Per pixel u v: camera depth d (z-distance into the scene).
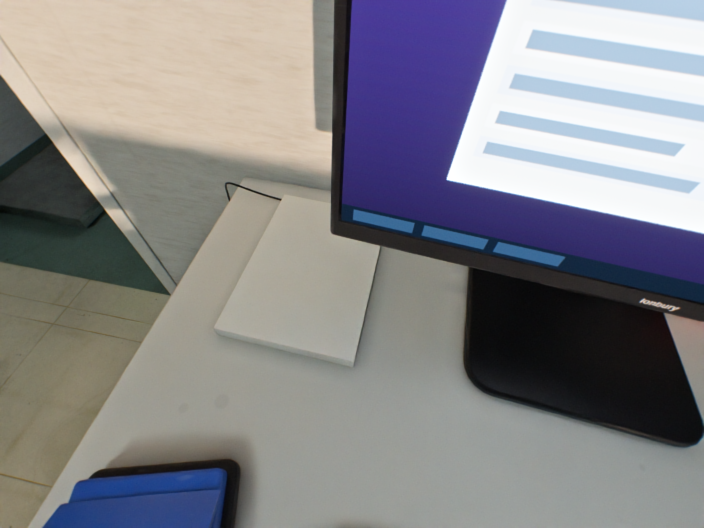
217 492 0.228
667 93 0.155
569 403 0.307
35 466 0.861
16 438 0.896
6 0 0.361
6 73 0.430
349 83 0.188
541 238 0.233
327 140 0.425
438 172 0.215
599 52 0.150
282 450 0.282
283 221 0.421
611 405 0.308
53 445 0.891
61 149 0.523
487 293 0.377
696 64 0.145
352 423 0.297
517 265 0.258
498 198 0.218
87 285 1.193
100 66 0.403
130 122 0.461
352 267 0.383
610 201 0.200
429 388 0.320
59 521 0.209
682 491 0.280
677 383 0.325
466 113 0.184
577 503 0.271
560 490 0.275
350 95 0.193
